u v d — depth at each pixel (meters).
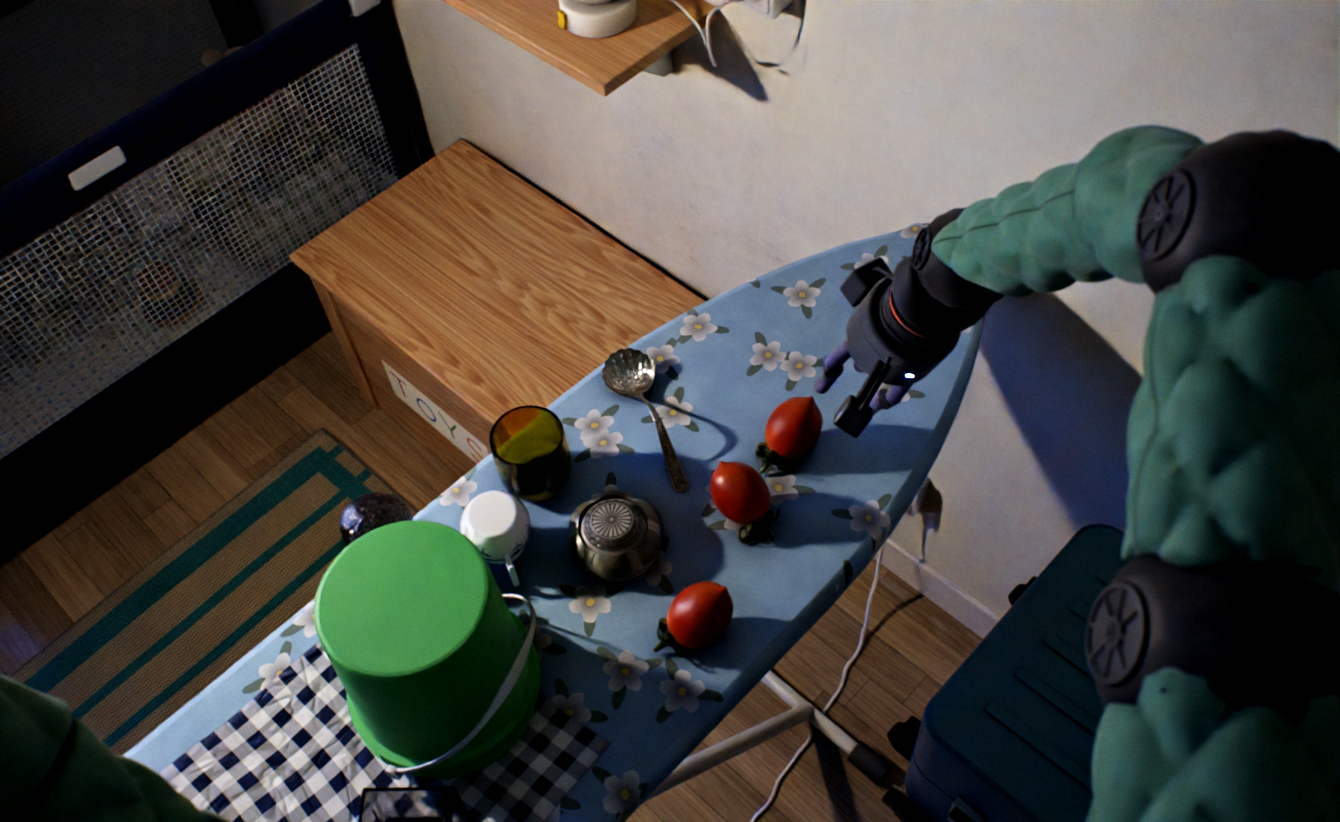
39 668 2.208
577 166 2.132
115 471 2.472
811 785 1.982
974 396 1.709
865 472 1.281
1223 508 0.490
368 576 1.018
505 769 1.113
